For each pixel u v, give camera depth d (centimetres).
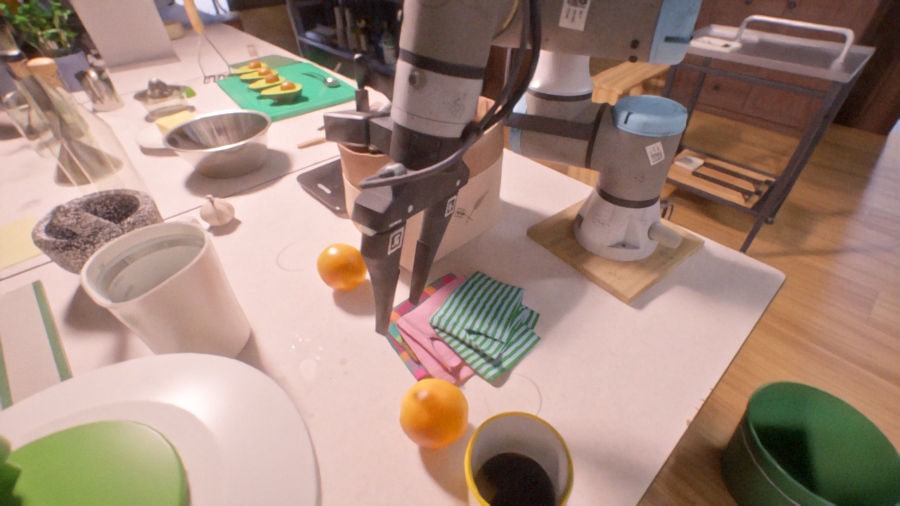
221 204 67.7
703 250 63.3
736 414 119.4
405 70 27.6
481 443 33.7
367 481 38.3
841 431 96.8
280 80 114.8
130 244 43.8
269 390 28.6
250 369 30.0
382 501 37.0
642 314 53.6
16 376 46.5
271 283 58.7
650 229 57.2
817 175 222.9
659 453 40.0
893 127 254.4
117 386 28.3
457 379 45.9
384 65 302.8
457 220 59.6
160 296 38.0
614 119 51.4
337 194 73.5
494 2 26.0
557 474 33.5
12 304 55.2
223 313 45.3
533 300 55.7
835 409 96.7
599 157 53.2
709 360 48.1
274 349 49.9
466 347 47.9
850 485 93.9
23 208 74.3
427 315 51.2
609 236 57.9
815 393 98.2
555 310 54.2
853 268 166.2
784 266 167.6
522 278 59.0
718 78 272.2
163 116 106.7
